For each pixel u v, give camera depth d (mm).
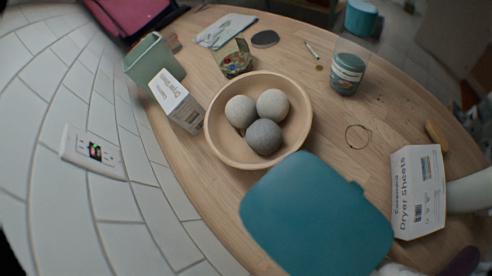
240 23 578
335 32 1794
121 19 519
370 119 299
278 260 130
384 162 251
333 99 343
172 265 119
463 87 899
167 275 99
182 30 726
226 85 337
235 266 205
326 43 435
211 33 596
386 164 247
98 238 67
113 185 142
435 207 125
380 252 101
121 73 473
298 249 132
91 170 117
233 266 202
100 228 79
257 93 367
